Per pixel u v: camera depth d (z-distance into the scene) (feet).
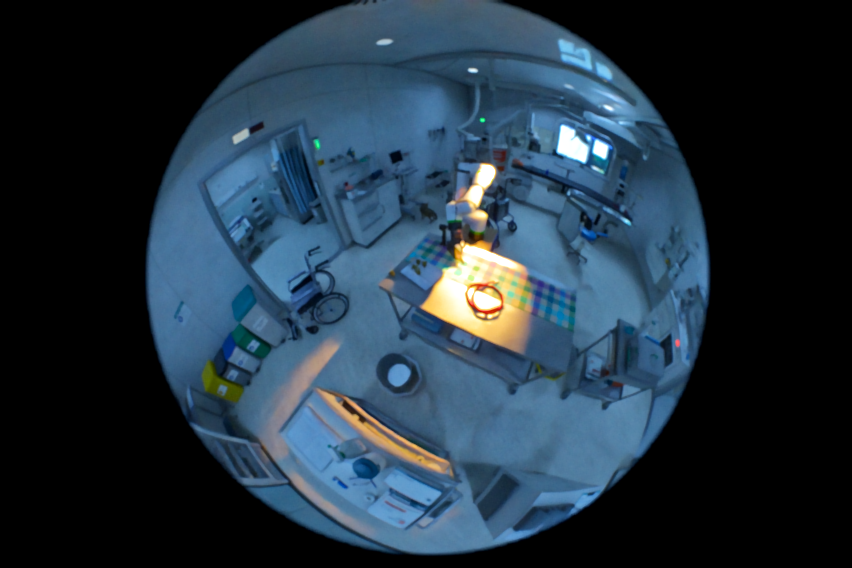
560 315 3.162
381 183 8.118
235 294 4.431
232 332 3.987
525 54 2.407
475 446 3.572
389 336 6.230
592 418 3.071
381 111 6.980
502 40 1.834
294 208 10.754
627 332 2.539
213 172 2.076
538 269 7.858
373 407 4.191
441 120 11.408
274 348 5.680
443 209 11.632
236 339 3.998
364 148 7.555
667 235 3.688
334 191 7.368
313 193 11.212
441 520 1.509
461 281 3.937
